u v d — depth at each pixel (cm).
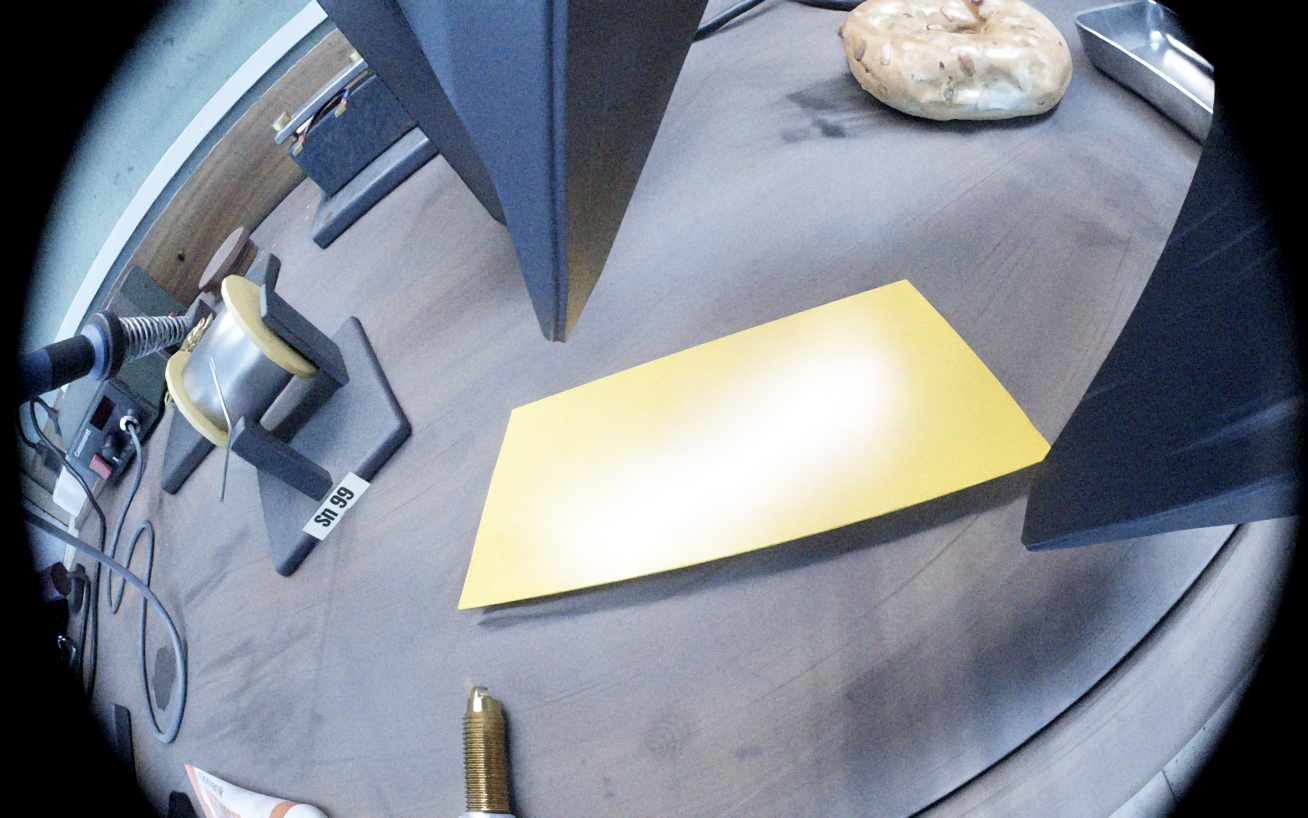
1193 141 11.9
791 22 23.7
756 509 12.2
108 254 36.9
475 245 23.2
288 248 35.9
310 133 28.6
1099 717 7.6
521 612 14.0
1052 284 12.4
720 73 23.1
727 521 12.3
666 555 12.4
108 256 37.1
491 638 13.9
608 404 15.1
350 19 13.0
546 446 15.2
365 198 30.4
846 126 18.2
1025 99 14.1
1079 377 11.1
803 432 12.6
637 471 13.8
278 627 17.3
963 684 9.3
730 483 12.7
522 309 19.6
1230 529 7.7
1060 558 9.6
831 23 22.5
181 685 18.0
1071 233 12.8
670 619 12.5
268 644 17.2
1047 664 8.7
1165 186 11.9
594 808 10.7
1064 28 17.0
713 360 14.5
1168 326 5.7
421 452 18.3
